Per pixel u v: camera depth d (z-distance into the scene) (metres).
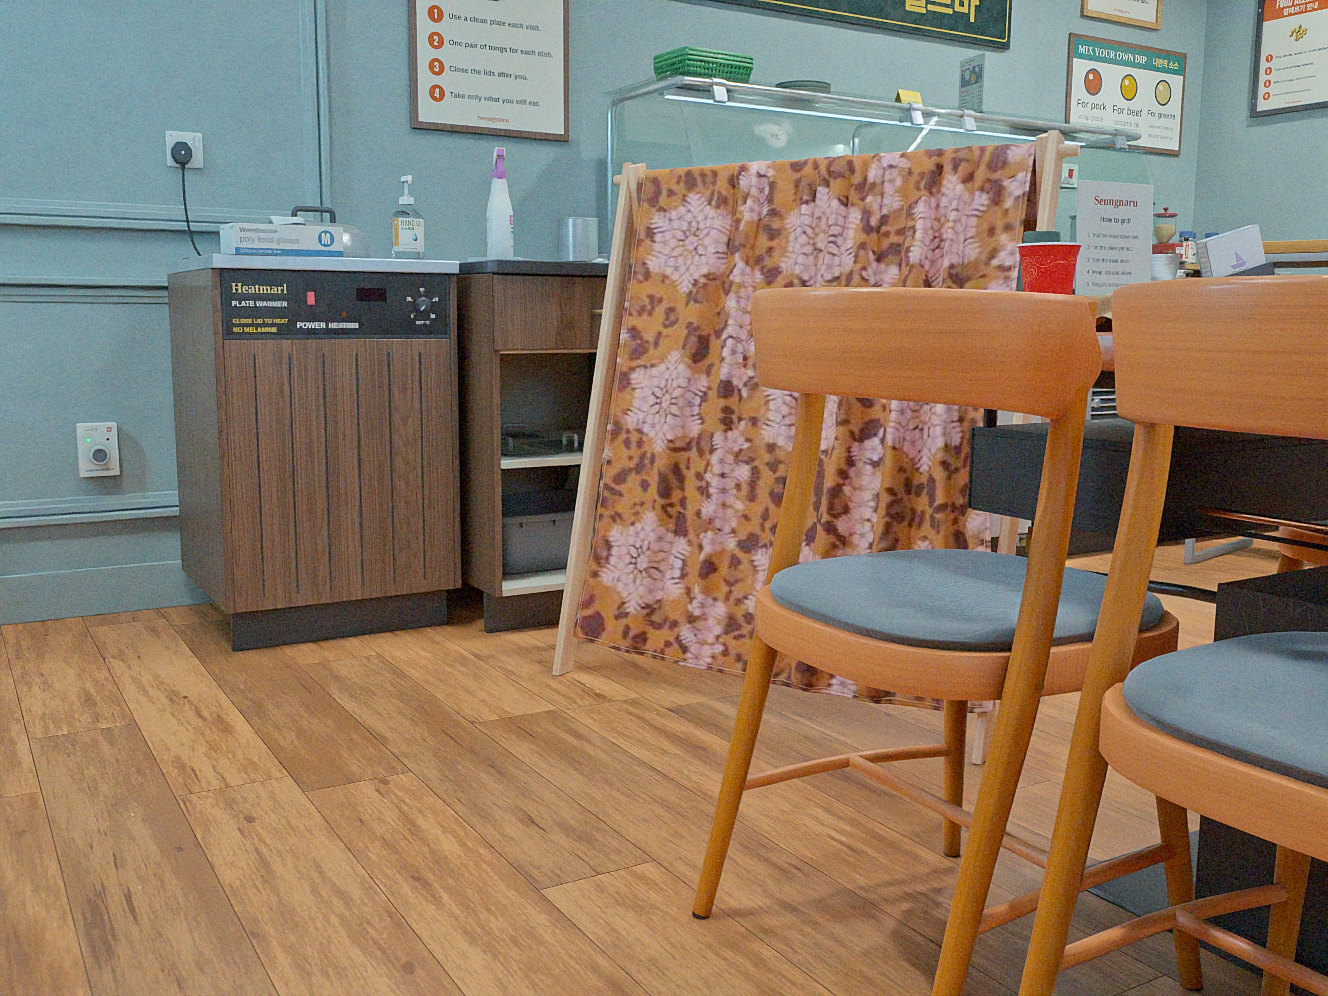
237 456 2.667
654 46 3.704
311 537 2.773
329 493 2.781
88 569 3.065
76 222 2.939
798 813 1.888
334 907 1.577
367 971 1.424
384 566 2.870
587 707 2.392
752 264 2.473
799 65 3.983
